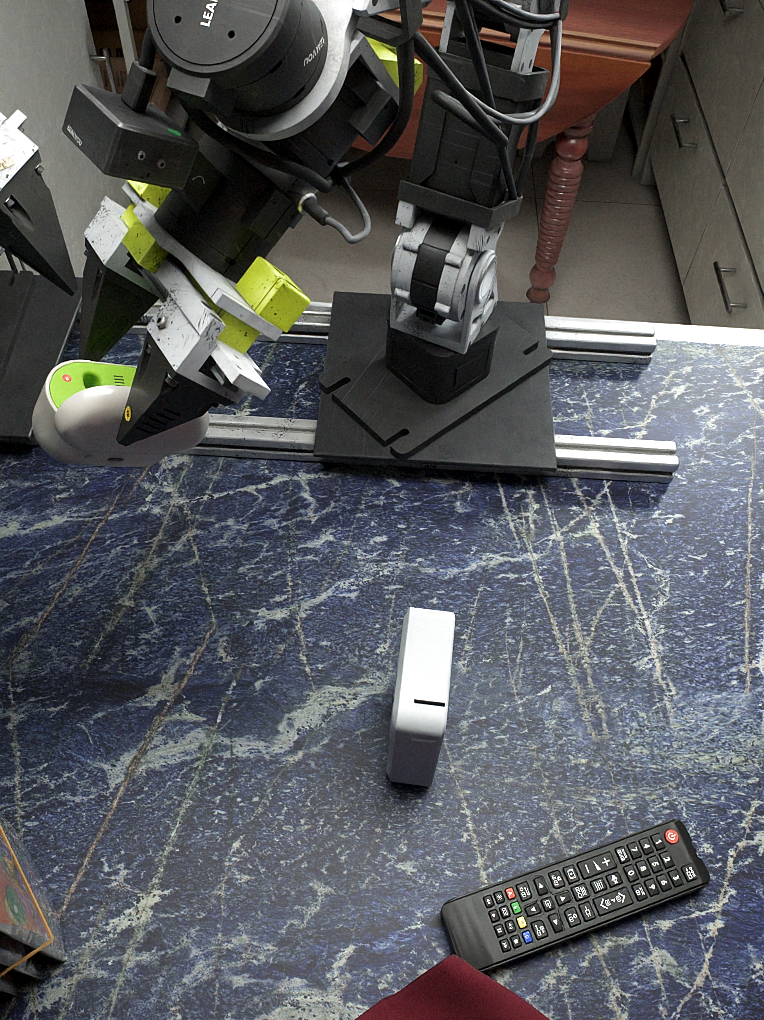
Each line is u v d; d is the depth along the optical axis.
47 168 1.713
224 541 0.796
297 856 0.638
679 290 2.302
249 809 0.656
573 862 0.622
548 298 2.128
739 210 1.815
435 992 0.575
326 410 0.843
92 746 0.681
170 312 0.413
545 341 0.908
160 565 0.779
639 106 2.646
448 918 0.600
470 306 0.740
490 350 0.830
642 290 2.297
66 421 0.446
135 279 0.480
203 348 0.397
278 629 0.745
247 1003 0.581
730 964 0.602
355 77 0.401
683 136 2.196
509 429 0.836
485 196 0.673
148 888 0.621
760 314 1.689
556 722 0.704
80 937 0.601
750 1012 0.585
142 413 0.429
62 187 1.797
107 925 0.606
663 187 2.346
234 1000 0.582
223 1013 0.577
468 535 0.807
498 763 0.683
